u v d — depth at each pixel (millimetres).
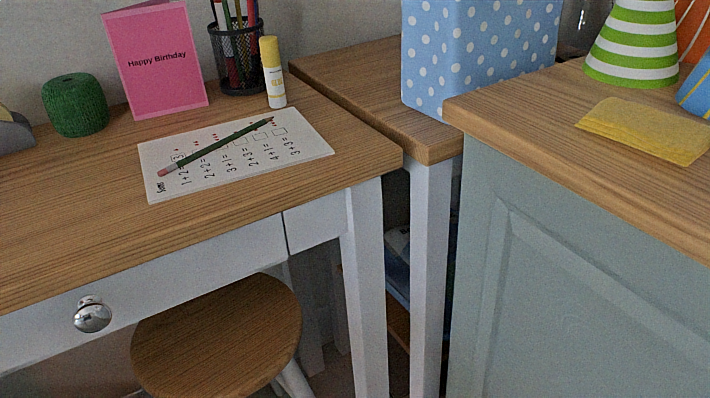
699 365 374
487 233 557
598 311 449
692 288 358
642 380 429
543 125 461
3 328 469
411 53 633
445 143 595
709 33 558
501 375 630
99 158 610
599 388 480
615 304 429
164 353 747
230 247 564
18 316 471
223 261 568
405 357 1246
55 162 609
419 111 663
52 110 635
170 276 541
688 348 380
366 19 935
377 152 580
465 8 549
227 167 563
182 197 525
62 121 643
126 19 627
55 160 613
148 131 666
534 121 468
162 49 662
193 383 699
